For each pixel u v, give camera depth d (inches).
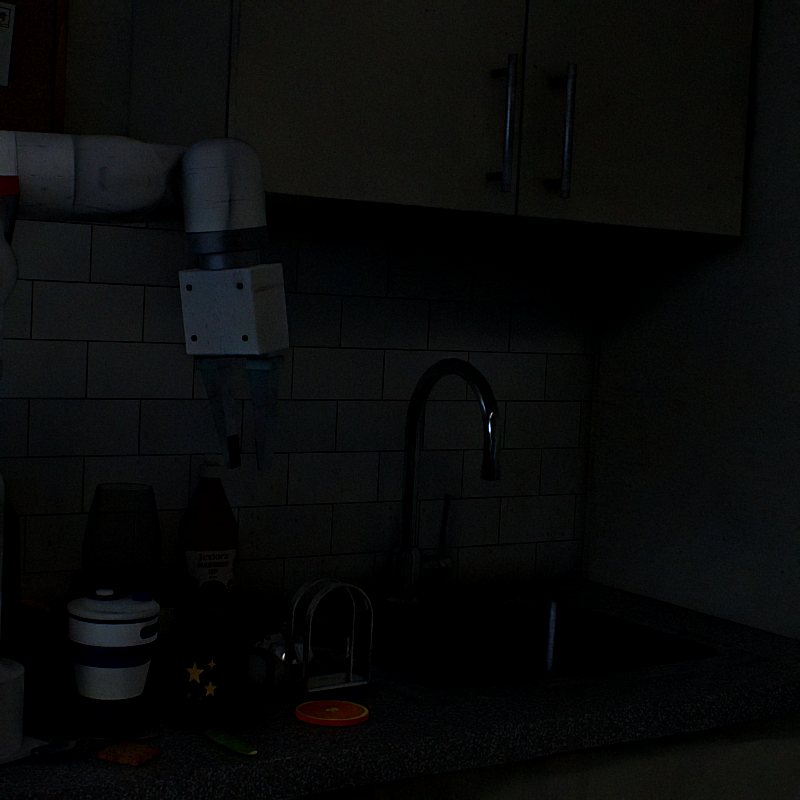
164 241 75.37
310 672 65.27
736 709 66.57
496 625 83.45
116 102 73.62
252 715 58.99
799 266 78.58
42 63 70.76
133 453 75.44
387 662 79.46
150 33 71.53
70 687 61.77
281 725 57.81
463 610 82.17
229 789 52.61
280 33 64.67
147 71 71.82
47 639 69.97
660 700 64.27
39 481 72.83
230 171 52.84
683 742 67.11
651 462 88.33
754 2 81.36
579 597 86.60
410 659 80.28
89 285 73.38
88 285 73.35
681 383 86.18
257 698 57.62
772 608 80.11
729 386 82.91
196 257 76.42
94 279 73.50
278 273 54.46
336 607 80.07
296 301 79.87
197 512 73.71
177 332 76.20
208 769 52.09
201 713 56.97
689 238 85.65
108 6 72.96
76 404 73.54
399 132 68.46
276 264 54.41
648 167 77.00
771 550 80.19
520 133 72.38
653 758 66.16
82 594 69.34
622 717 62.76
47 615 68.47
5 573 61.86
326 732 57.16
